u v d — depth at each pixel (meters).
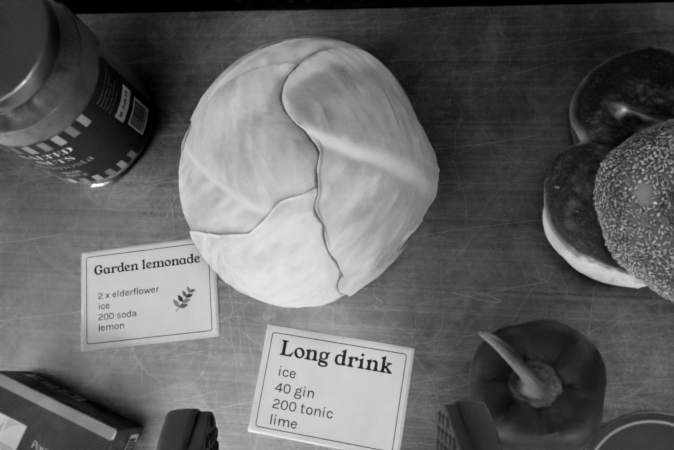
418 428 0.455
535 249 0.469
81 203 0.526
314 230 0.351
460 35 0.510
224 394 0.479
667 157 0.368
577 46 0.495
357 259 0.369
